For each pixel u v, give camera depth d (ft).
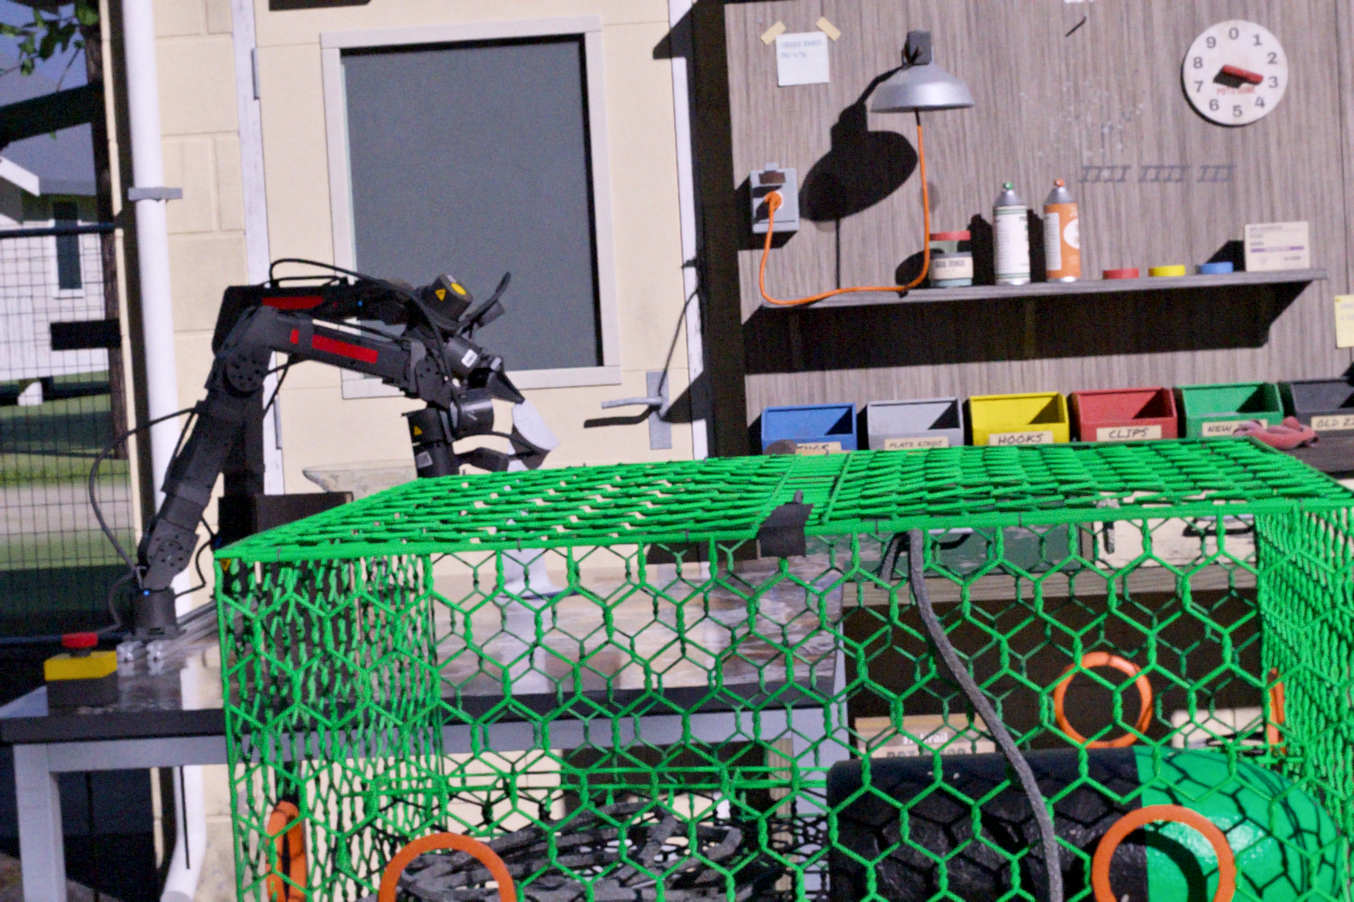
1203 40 19.054
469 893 5.487
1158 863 5.143
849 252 19.340
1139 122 19.151
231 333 13.014
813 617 12.734
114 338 35.113
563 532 5.433
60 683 11.173
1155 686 19.776
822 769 6.233
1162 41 19.109
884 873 5.176
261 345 12.813
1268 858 5.168
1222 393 19.169
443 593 14.650
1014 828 5.180
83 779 26.571
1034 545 17.717
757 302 19.404
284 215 20.023
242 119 20.000
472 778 20.149
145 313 19.888
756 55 19.306
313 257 20.025
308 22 19.931
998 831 5.180
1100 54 19.143
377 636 6.553
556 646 12.213
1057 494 5.399
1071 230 18.878
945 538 17.754
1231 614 19.707
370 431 20.069
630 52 19.784
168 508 12.740
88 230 34.974
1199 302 19.193
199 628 13.222
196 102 20.016
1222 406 19.174
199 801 20.097
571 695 10.825
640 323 19.890
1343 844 5.607
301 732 10.935
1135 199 19.183
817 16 19.262
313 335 12.962
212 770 20.284
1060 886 5.087
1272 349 19.177
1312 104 19.063
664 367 19.896
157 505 19.968
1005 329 19.295
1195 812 5.069
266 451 20.127
